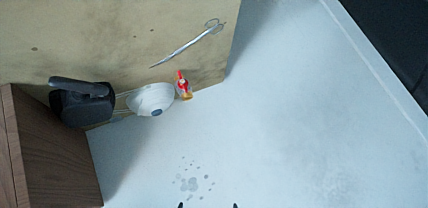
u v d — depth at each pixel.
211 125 0.692
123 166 0.637
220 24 0.473
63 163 0.460
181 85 0.558
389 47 1.671
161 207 0.607
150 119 0.688
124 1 0.340
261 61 0.780
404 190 0.657
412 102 0.741
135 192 0.616
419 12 1.695
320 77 0.771
